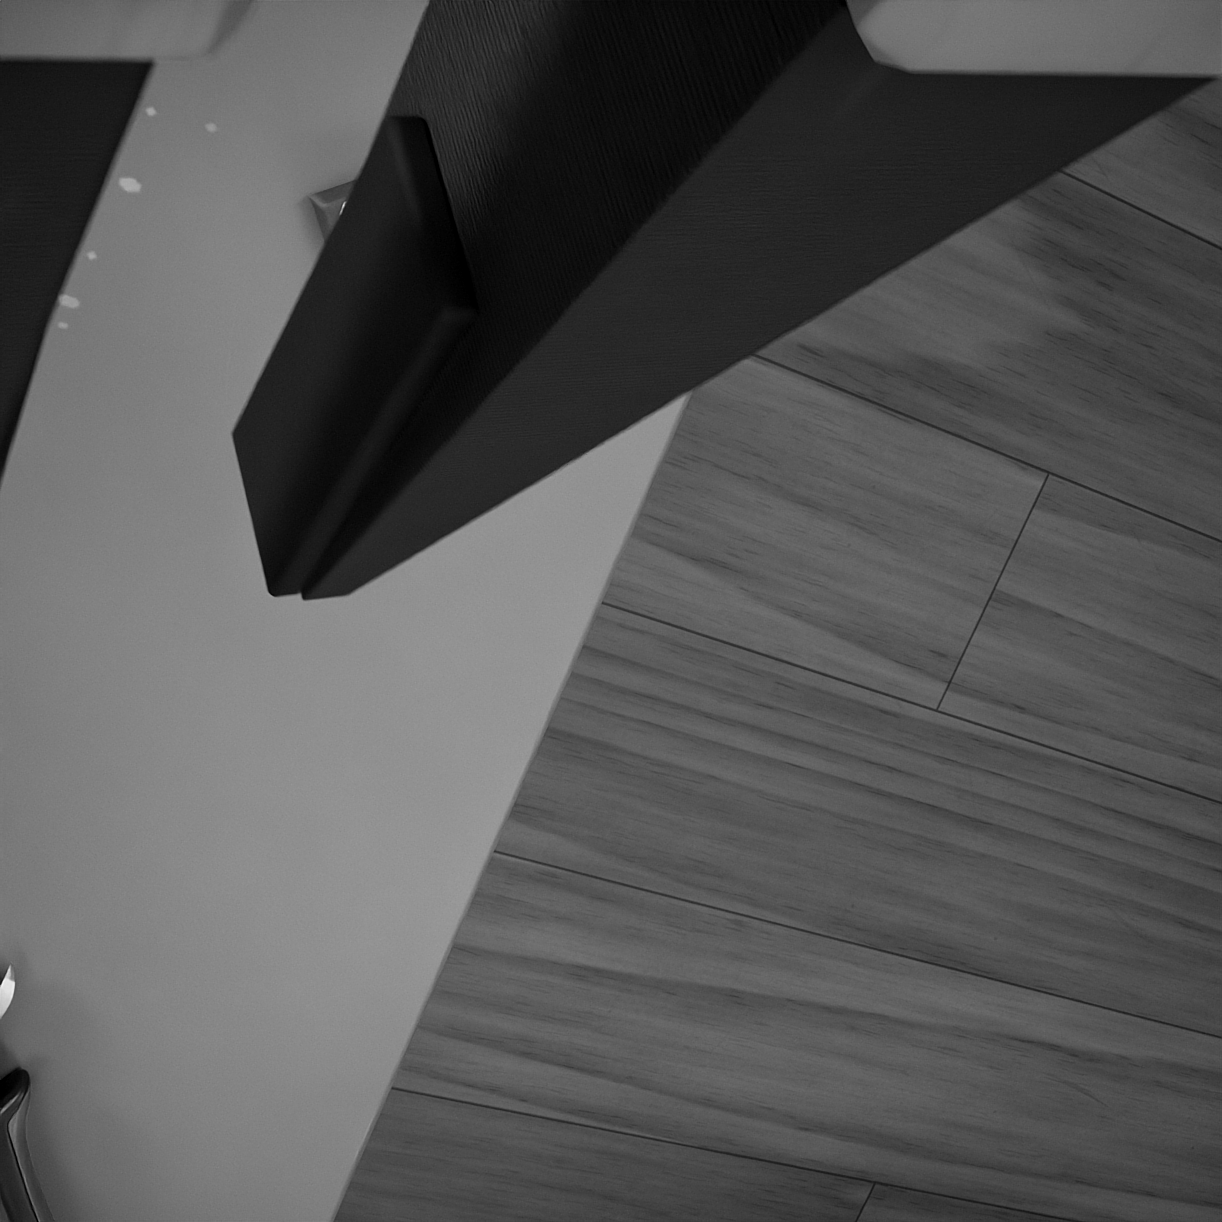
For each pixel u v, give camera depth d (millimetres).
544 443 103
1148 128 1349
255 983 495
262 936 491
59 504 440
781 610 1379
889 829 1471
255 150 429
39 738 456
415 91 98
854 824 1459
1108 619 1474
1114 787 1528
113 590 450
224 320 438
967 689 1453
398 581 472
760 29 71
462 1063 1415
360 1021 508
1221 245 1399
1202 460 1455
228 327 439
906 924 1505
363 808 489
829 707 1418
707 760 1399
